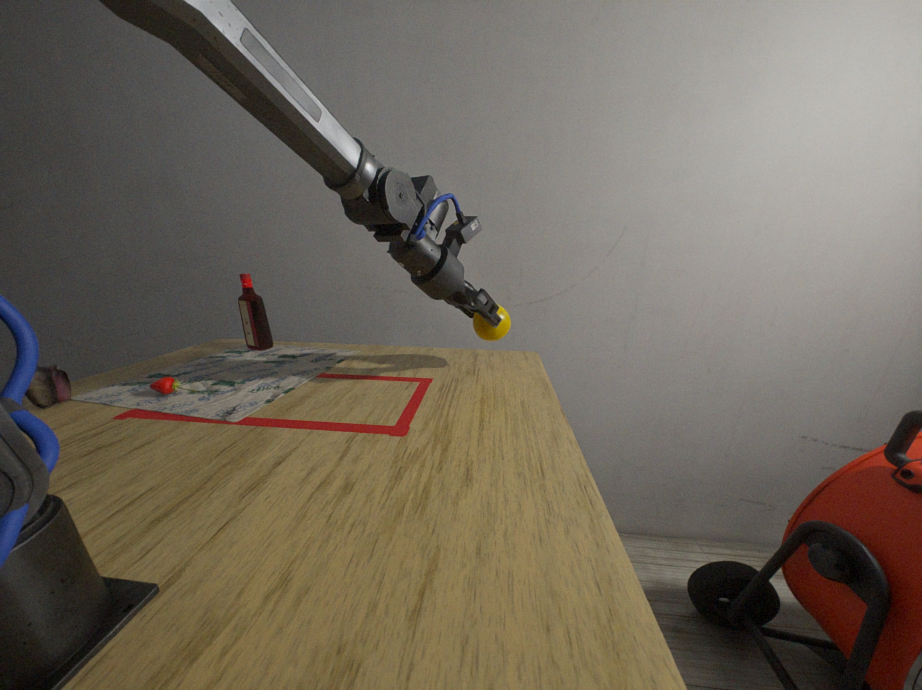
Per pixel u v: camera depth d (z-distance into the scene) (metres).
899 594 0.485
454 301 0.479
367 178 0.299
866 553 0.512
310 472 0.308
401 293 0.923
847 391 0.890
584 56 0.710
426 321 0.943
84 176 0.904
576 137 0.760
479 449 0.347
